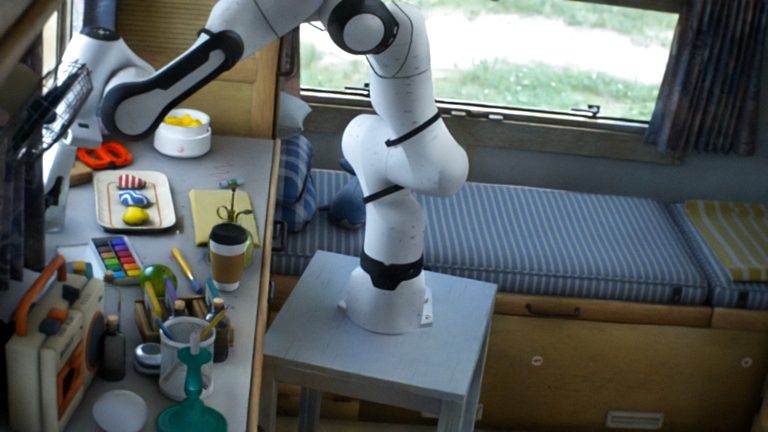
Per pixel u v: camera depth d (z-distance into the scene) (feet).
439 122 7.382
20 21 3.042
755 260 10.889
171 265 7.318
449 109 12.037
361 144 7.578
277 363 7.484
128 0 9.004
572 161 12.370
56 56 8.684
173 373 6.136
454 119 12.042
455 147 7.385
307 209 10.459
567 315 10.298
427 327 7.990
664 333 10.561
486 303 8.373
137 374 6.201
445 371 7.517
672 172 12.459
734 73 11.773
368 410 10.749
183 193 8.269
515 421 10.859
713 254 11.040
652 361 10.671
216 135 9.284
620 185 12.495
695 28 11.429
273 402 7.648
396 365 7.522
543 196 11.754
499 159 12.332
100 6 8.337
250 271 7.362
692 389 10.811
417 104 7.228
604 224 11.358
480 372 8.792
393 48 7.005
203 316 6.615
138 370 6.178
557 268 10.471
